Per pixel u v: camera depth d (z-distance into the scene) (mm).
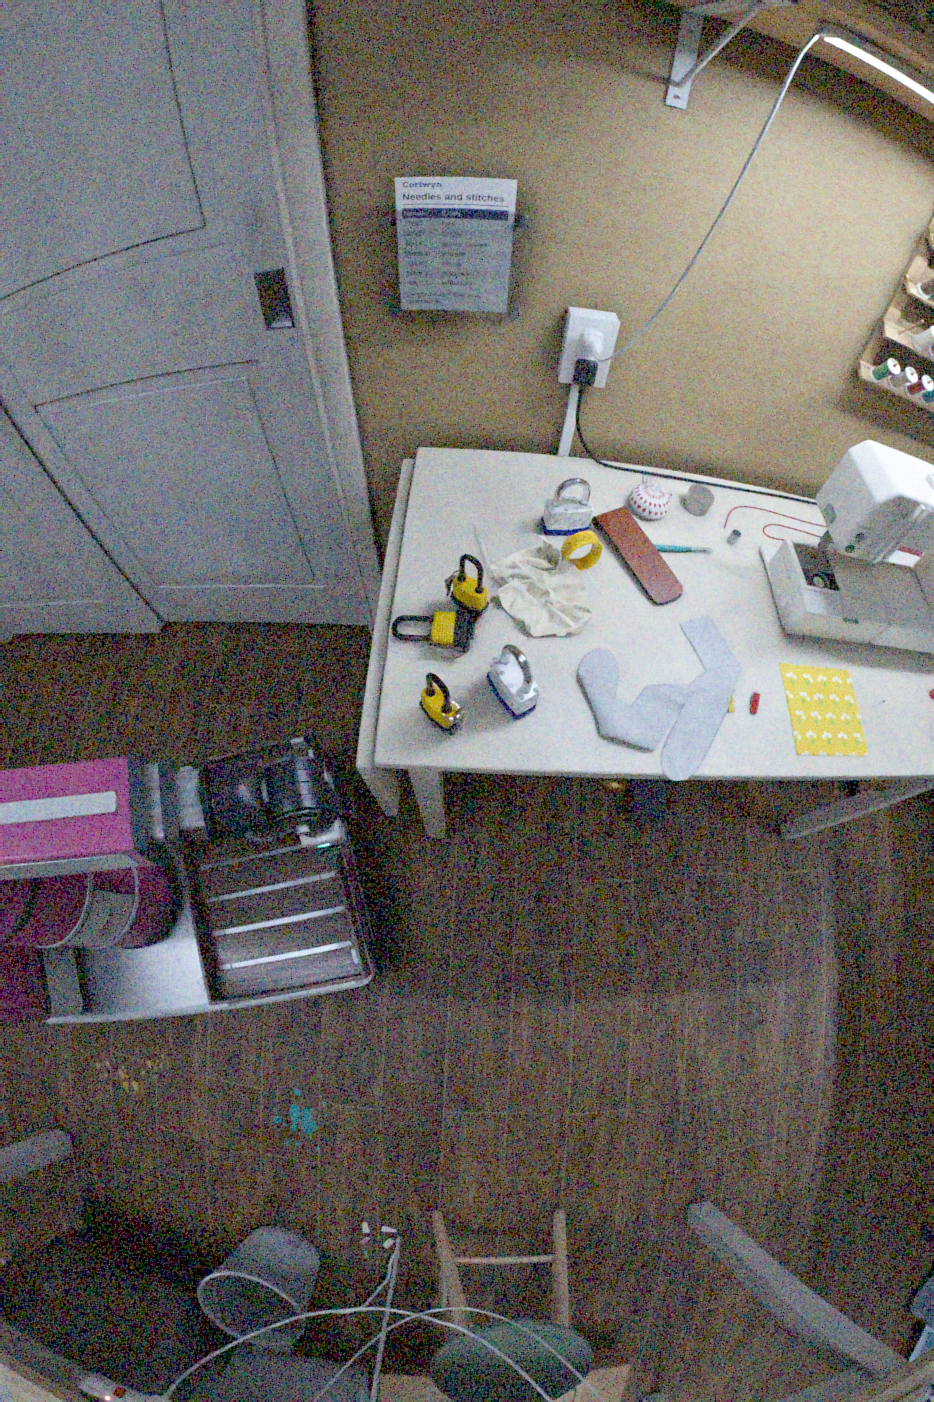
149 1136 908
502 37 233
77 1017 825
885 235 349
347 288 556
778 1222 818
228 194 436
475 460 798
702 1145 954
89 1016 831
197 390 756
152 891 854
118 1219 767
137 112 276
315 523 1105
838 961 1144
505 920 1206
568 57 251
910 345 464
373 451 843
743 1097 1004
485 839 1285
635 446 799
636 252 485
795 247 419
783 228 400
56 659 1455
